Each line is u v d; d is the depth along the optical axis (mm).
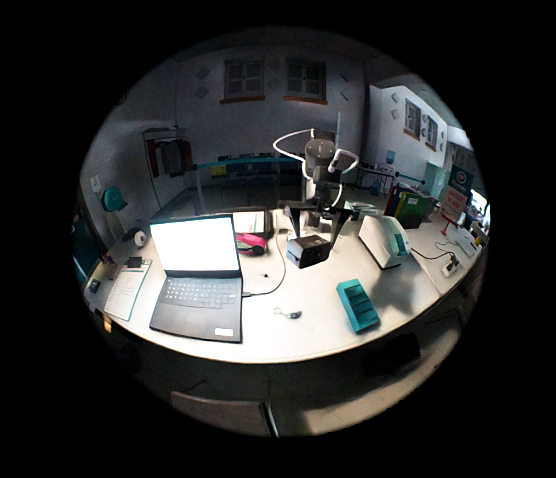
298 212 280
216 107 2338
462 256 439
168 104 1745
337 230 280
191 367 558
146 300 319
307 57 1615
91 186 603
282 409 385
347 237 641
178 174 2512
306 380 573
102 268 350
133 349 444
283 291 417
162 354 558
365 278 443
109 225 989
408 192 631
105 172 824
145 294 336
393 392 298
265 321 335
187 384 428
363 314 303
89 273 614
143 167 1696
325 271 480
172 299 339
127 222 1454
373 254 513
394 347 588
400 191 666
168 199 2682
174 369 493
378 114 2386
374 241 505
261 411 219
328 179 217
